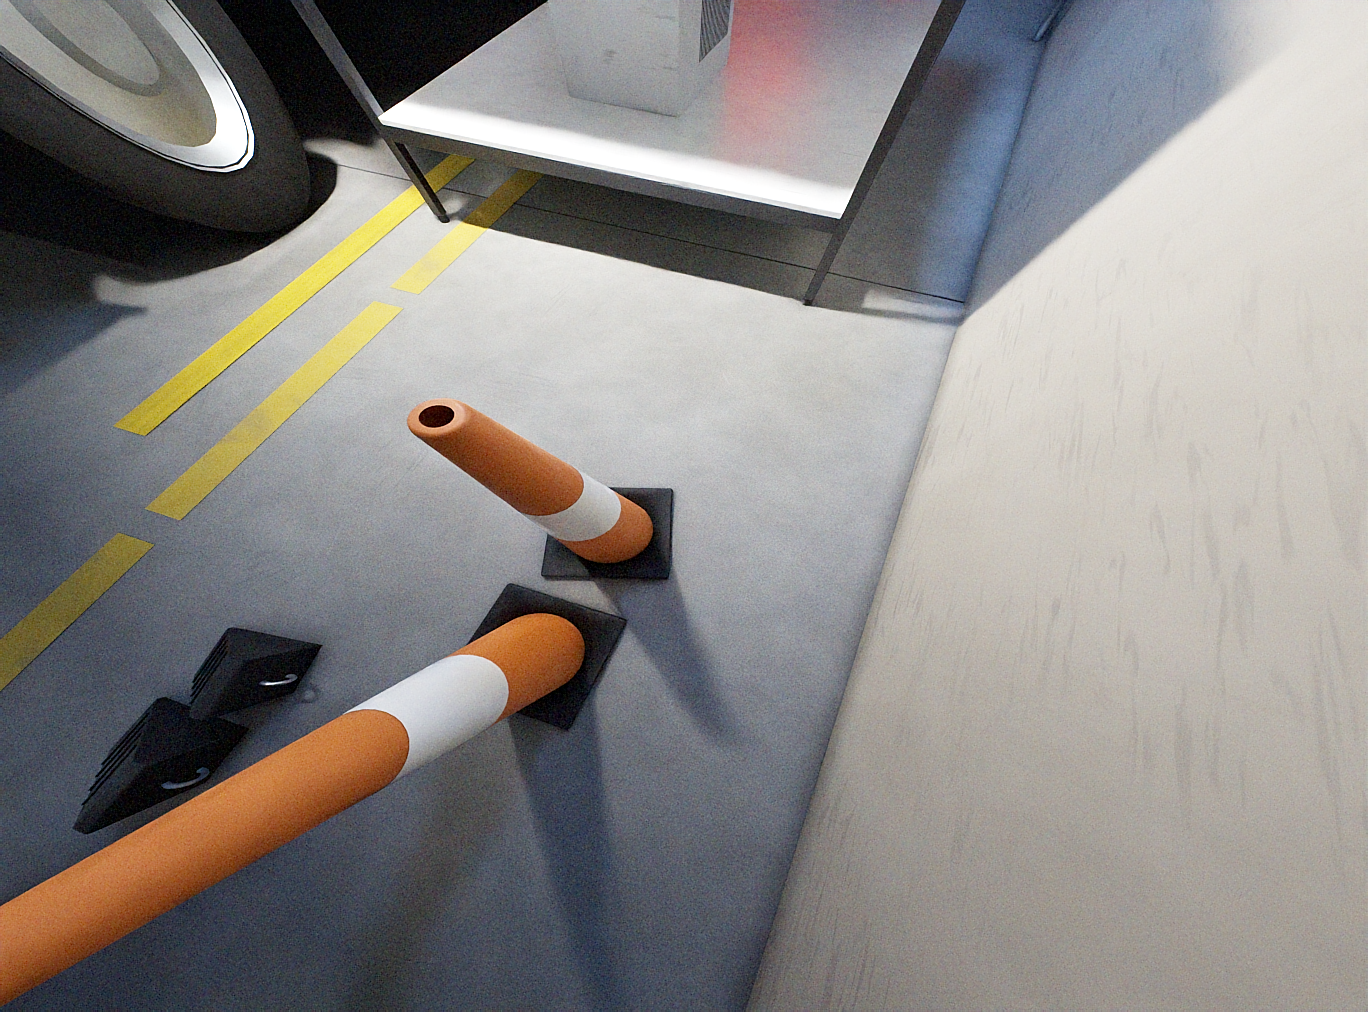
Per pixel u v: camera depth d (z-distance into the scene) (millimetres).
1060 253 605
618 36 657
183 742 491
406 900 485
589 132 724
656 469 714
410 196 985
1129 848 225
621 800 528
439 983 458
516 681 392
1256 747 200
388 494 686
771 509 689
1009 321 653
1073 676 297
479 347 812
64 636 590
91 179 670
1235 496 257
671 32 633
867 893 376
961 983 270
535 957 468
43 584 618
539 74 797
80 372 769
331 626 603
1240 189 363
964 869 304
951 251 949
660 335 833
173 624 600
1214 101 450
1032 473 438
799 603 629
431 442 182
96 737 543
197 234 921
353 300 853
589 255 920
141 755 455
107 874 137
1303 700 193
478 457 203
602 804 526
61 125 610
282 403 750
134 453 706
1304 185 311
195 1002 449
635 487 700
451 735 295
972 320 799
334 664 583
